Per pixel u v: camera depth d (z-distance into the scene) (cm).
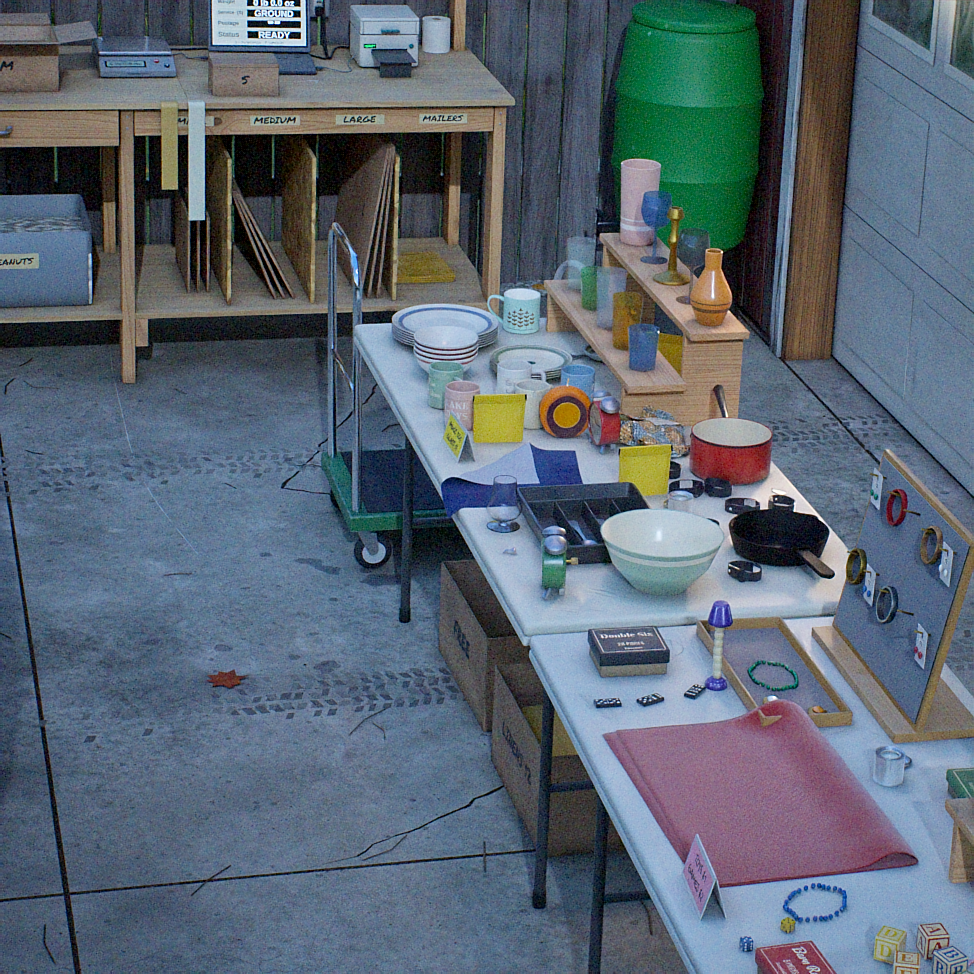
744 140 909.7
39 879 575.8
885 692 506.1
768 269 928.4
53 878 576.4
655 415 633.2
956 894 442.6
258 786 617.9
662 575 540.5
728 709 500.6
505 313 695.5
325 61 893.6
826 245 904.8
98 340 896.5
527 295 700.7
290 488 785.3
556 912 573.4
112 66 856.5
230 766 626.1
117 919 562.4
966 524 787.1
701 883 433.7
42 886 573.2
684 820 459.4
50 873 578.2
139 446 809.8
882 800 471.0
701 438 616.4
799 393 884.8
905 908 437.6
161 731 640.6
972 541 483.0
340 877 582.3
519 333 694.9
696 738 487.8
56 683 661.2
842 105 890.0
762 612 544.3
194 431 823.7
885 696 505.2
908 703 496.0
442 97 856.9
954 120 808.3
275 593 716.5
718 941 425.1
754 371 902.8
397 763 631.5
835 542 577.6
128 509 764.5
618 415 616.6
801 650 521.4
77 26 848.6
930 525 499.2
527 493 585.5
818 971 410.1
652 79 899.2
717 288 629.6
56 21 890.8
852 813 461.2
